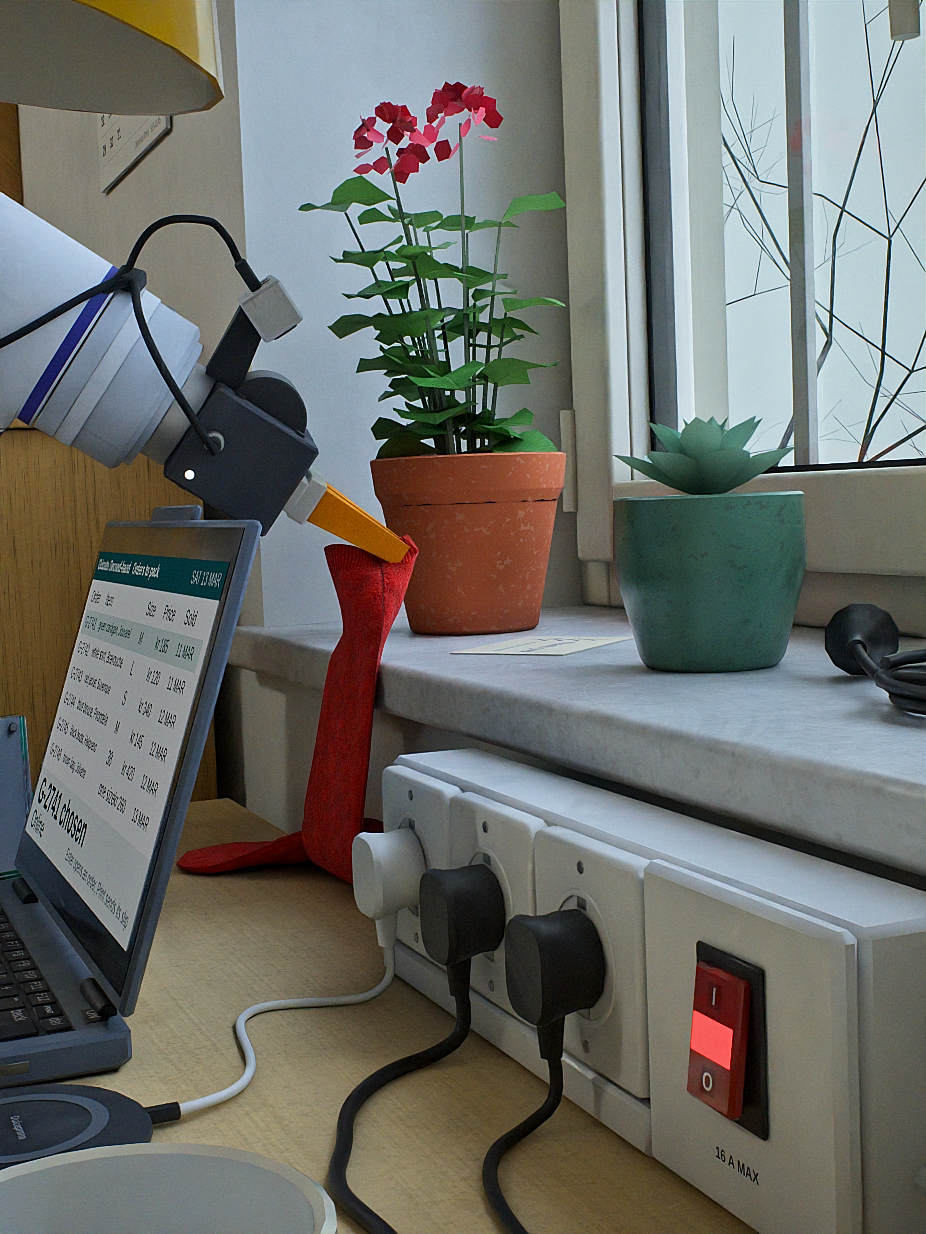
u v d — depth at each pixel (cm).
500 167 128.6
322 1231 28.3
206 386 89.2
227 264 125.8
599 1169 54.1
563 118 125.9
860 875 50.5
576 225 124.9
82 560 124.9
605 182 121.1
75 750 85.6
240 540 66.5
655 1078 53.7
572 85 124.1
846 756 54.3
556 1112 59.3
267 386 89.4
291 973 78.2
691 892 50.8
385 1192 53.0
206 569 70.3
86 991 69.9
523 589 108.3
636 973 54.5
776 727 61.4
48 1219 31.9
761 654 80.4
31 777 124.2
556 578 132.4
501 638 104.6
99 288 85.1
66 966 75.0
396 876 71.6
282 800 121.1
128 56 26.3
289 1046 67.6
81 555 124.9
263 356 121.6
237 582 66.1
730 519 78.3
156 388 86.1
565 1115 59.0
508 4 128.2
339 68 122.9
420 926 73.2
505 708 76.4
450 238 127.2
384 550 94.0
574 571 133.0
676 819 60.2
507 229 129.1
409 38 125.0
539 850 61.0
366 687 92.0
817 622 102.9
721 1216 50.3
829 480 97.2
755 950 47.6
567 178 125.8
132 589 83.0
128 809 71.9
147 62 25.9
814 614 103.2
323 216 123.0
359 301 124.4
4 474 122.3
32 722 124.0
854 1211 44.6
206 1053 67.2
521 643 99.4
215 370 89.8
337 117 123.0
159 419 87.2
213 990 75.9
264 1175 31.4
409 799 73.3
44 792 90.3
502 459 105.0
